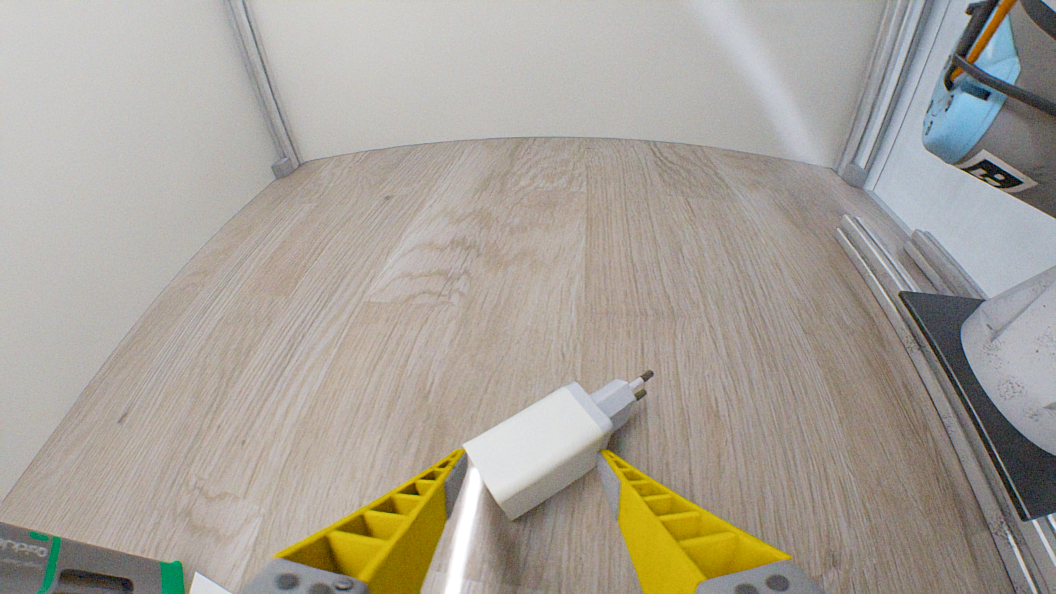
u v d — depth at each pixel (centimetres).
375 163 47.8
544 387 20.7
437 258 29.9
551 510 15.7
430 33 38.4
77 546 6.7
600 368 21.3
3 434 12.1
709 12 31.8
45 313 16.7
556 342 22.9
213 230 39.5
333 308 26.5
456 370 21.9
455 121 48.2
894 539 11.0
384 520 7.6
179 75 27.7
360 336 24.3
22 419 13.9
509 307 25.4
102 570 7.2
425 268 29.1
